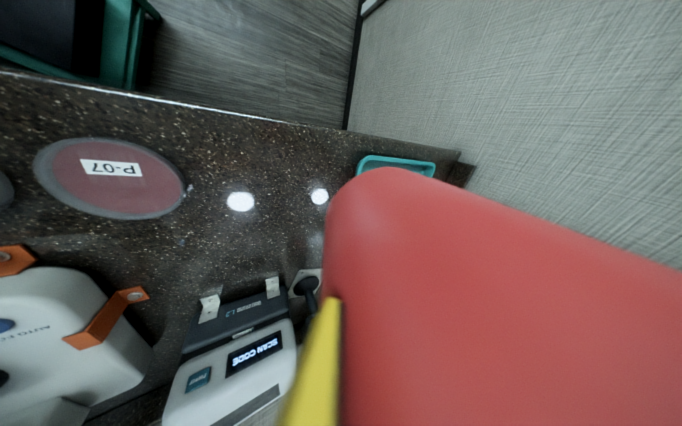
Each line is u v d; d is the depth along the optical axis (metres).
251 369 0.232
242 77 0.775
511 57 0.365
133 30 0.515
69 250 0.172
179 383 0.209
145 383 0.315
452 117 0.487
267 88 0.840
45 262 0.168
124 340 0.220
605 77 0.269
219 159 0.196
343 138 0.262
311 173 0.265
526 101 0.350
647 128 0.243
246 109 0.840
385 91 0.730
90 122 0.140
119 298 0.212
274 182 0.243
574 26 0.291
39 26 0.394
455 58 0.467
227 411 0.235
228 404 0.226
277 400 0.362
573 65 0.295
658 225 0.241
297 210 0.288
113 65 0.519
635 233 0.257
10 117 0.122
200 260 0.247
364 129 0.902
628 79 0.252
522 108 0.357
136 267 0.210
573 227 0.309
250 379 0.226
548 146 0.329
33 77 0.119
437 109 0.526
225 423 0.252
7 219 0.143
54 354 0.170
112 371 0.213
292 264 0.351
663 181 0.236
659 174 0.238
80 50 0.444
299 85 0.900
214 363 0.230
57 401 0.192
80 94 0.131
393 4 0.648
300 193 0.274
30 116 0.125
